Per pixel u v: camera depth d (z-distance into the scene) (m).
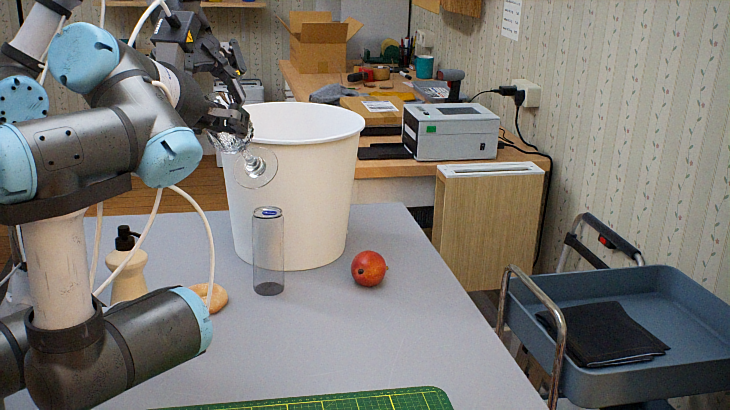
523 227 2.182
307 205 1.379
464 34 3.023
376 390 1.078
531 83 2.399
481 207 2.128
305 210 1.383
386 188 2.197
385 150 2.247
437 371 1.133
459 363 1.156
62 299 0.628
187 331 0.733
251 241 1.429
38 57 1.121
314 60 3.334
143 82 0.671
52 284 0.620
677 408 1.723
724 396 1.560
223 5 4.186
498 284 2.238
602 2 1.966
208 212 1.709
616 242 1.901
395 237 1.607
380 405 1.045
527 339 1.396
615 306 1.539
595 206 2.050
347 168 1.411
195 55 1.033
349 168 1.420
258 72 4.664
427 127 2.123
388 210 1.756
